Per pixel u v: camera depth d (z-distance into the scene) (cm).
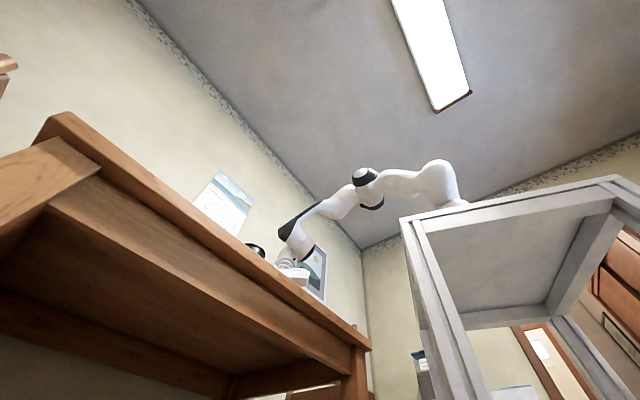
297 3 153.7
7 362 57.5
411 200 250.9
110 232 34.1
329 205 102.2
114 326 69.7
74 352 63.0
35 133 81.0
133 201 38.6
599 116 192.7
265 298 53.0
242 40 167.0
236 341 74.1
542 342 319.8
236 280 48.7
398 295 228.7
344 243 267.6
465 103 189.2
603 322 282.9
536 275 56.8
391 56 170.6
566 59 168.9
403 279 237.4
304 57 172.4
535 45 164.3
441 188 76.7
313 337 60.8
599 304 274.6
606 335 290.8
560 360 299.3
